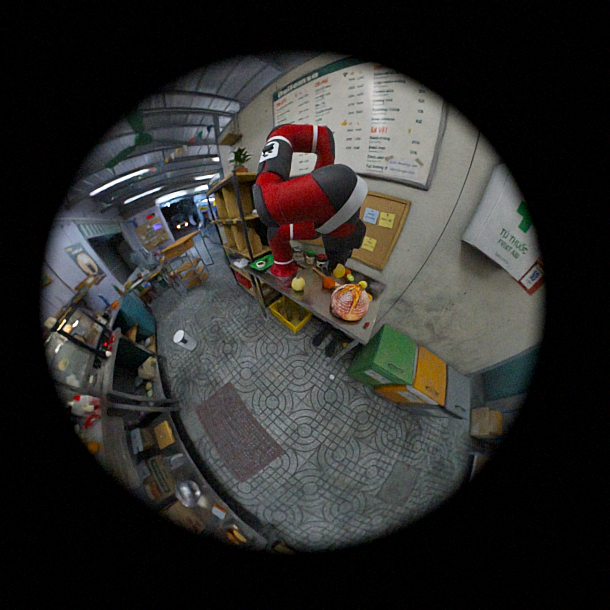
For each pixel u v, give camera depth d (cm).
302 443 58.2
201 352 113.5
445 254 29.3
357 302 48.1
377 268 63.2
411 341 60.4
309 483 31.9
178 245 134.1
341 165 9.7
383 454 39.1
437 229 27.1
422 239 35.2
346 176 10.1
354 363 94.5
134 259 147.1
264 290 155.3
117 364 47.0
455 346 38.1
